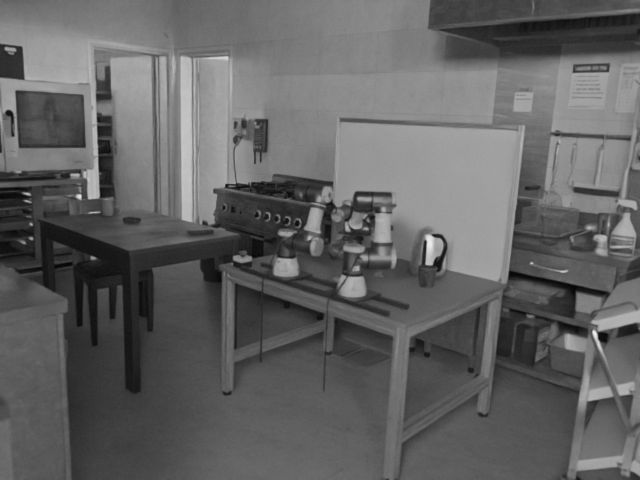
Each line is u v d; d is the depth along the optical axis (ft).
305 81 16.308
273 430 8.936
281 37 16.748
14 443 5.566
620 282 8.836
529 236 10.459
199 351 11.782
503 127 8.877
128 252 9.349
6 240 15.063
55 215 15.899
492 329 9.295
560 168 11.843
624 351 8.077
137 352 9.793
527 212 10.899
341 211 9.138
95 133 18.804
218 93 21.016
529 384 10.937
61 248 16.157
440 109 13.533
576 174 11.640
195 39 19.471
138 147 21.780
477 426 9.325
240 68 18.097
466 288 8.841
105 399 9.662
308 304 8.312
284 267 8.748
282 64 16.836
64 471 6.002
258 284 9.005
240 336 12.679
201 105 20.875
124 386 10.146
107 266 12.126
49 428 5.801
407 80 14.042
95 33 18.278
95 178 19.067
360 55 14.900
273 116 17.361
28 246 15.918
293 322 13.693
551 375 10.039
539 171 12.129
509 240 9.041
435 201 9.924
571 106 11.530
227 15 18.222
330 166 16.069
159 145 21.148
